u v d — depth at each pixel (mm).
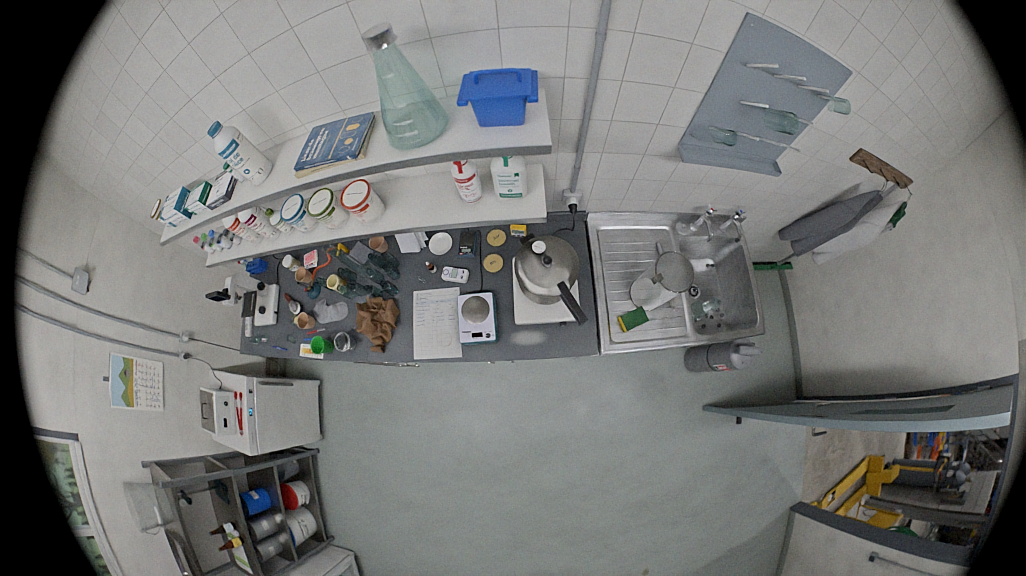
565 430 1928
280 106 516
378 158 590
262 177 585
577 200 1120
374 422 1935
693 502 1736
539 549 1680
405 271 1281
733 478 1764
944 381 447
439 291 1253
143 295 676
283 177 596
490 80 512
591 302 1236
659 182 1061
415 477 1832
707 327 1481
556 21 454
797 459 1746
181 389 905
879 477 1285
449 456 1881
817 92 466
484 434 1925
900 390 813
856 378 1247
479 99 503
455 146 590
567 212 1268
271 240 897
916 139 380
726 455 1823
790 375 1960
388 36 353
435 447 1897
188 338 990
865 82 339
